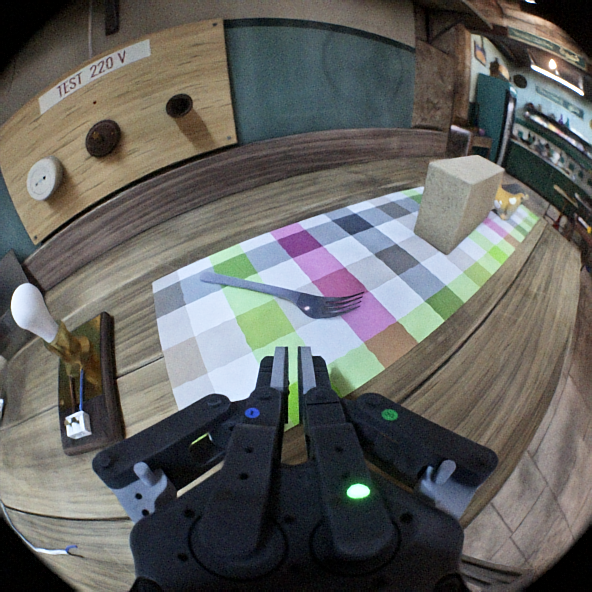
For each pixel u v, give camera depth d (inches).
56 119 5.48
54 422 5.64
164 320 9.62
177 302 10.28
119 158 10.41
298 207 15.08
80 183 9.57
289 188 17.10
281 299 10.13
